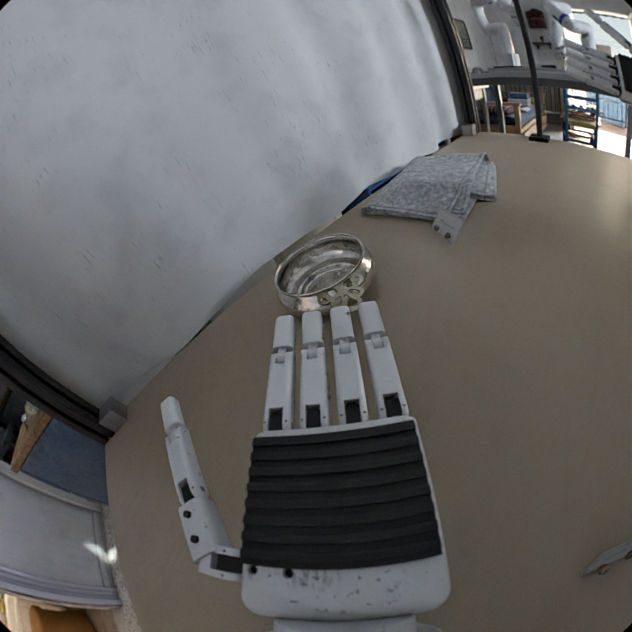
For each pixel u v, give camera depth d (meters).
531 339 0.164
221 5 0.162
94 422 0.267
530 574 0.060
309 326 0.164
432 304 0.235
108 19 0.093
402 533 0.061
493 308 0.200
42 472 0.304
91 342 0.293
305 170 0.380
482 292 0.217
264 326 0.317
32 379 0.191
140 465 0.236
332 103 0.364
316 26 0.259
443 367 0.188
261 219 0.392
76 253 0.222
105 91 0.160
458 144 0.525
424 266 0.274
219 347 0.327
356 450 0.090
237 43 0.215
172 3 0.129
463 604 0.067
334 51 0.301
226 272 0.389
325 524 0.069
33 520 0.438
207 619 0.094
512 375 0.156
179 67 0.203
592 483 0.074
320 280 0.332
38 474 0.295
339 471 0.084
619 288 0.134
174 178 0.283
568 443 0.102
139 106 0.203
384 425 0.097
